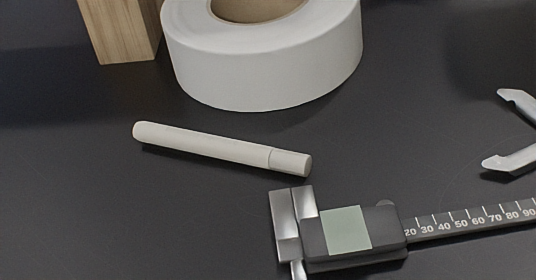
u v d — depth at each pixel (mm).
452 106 484
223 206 438
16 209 462
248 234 417
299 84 496
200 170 467
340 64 510
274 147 476
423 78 513
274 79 489
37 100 559
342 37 499
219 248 411
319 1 514
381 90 509
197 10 530
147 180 467
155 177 468
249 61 478
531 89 487
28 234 442
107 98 548
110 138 508
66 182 476
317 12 502
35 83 579
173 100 534
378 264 387
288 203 422
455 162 441
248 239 414
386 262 387
